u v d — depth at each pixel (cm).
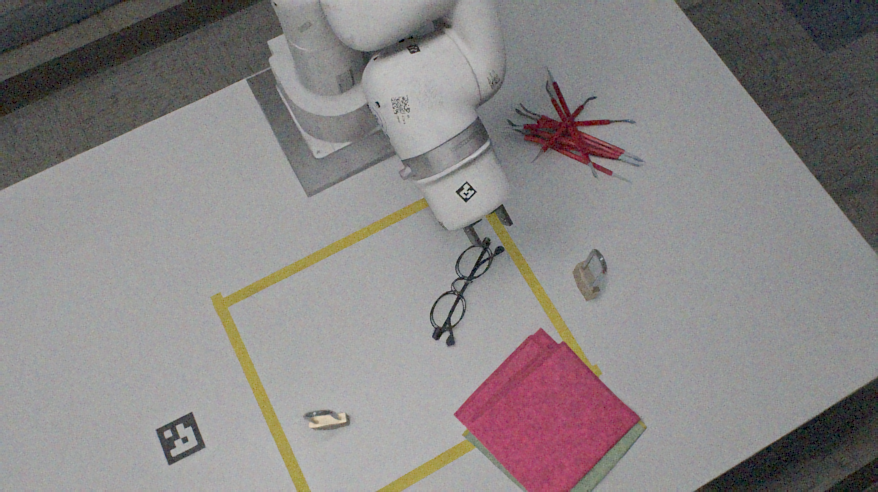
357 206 89.2
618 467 78.6
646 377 81.8
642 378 81.8
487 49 56.5
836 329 83.4
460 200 59.9
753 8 193.5
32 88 182.9
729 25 191.8
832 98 184.1
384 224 88.3
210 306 85.1
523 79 95.0
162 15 183.7
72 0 163.2
